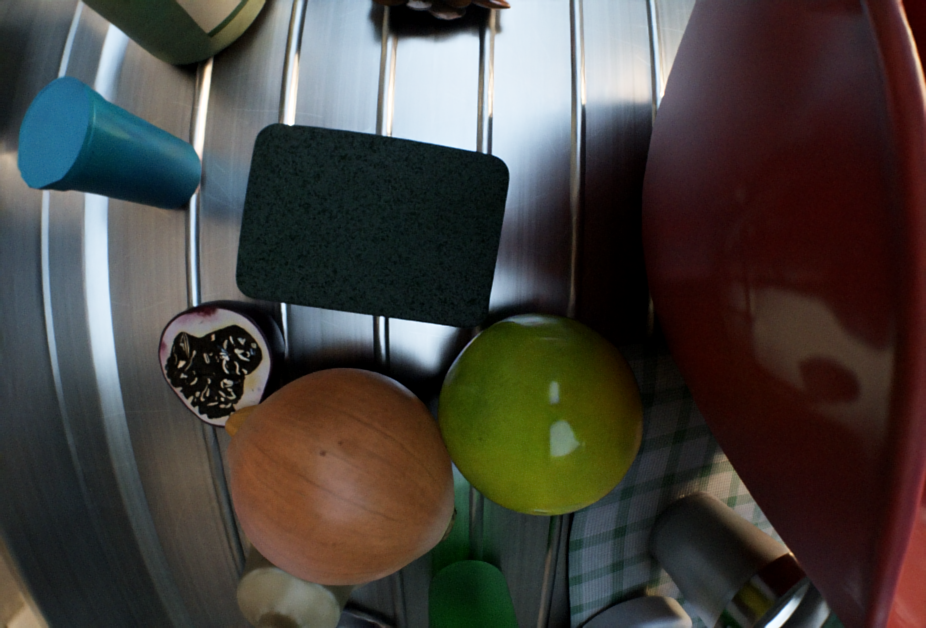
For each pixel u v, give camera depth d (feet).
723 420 0.263
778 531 0.239
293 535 0.301
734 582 0.451
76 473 0.468
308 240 0.403
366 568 0.331
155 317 0.483
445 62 0.491
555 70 0.515
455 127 0.510
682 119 0.240
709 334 0.243
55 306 0.427
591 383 0.356
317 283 0.412
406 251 0.422
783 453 0.175
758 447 0.209
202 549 0.550
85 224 0.420
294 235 0.399
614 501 0.639
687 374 0.346
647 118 0.548
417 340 0.551
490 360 0.386
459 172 0.416
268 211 0.390
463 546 0.620
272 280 0.403
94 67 0.375
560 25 0.503
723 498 0.686
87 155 0.245
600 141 0.543
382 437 0.350
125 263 0.461
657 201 0.325
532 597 0.665
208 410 0.436
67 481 0.443
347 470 0.321
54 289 0.423
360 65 0.473
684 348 0.320
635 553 0.673
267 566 0.396
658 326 0.601
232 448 0.361
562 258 0.564
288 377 0.522
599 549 0.654
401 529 0.340
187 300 0.483
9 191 0.320
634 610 0.642
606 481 0.362
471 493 0.599
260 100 0.459
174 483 0.525
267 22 0.437
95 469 0.477
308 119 0.476
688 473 0.658
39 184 0.228
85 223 0.420
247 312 0.410
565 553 0.656
